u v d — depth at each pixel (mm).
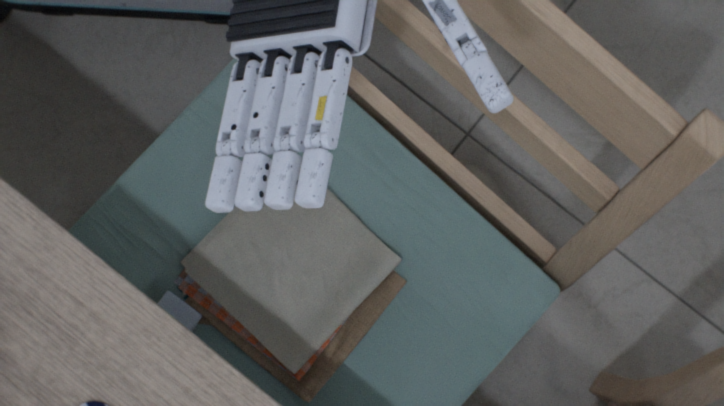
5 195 1051
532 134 1142
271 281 1307
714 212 1806
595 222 1170
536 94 1830
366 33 720
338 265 1309
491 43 1841
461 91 1183
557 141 1139
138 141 1815
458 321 1322
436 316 1322
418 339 1318
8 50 1833
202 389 1029
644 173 1037
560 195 1808
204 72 1831
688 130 944
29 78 1827
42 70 1829
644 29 1845
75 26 1840
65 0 1582
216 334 1315
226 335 1308
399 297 1323
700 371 1188
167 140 1350
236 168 721
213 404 1027
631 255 1796
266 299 1304
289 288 1306
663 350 1776
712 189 1811
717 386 1179
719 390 1184
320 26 702
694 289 1789
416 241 1334
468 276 1329
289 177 694
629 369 1771
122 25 1840
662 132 966
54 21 1840
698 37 1844
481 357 1318
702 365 1196
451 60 1150
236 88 733
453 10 682
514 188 1809
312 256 1311
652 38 1844
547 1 972
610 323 1781
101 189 1804
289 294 1305
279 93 721
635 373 1771
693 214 1805
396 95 1828
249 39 731
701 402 1238
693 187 1811
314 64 716
